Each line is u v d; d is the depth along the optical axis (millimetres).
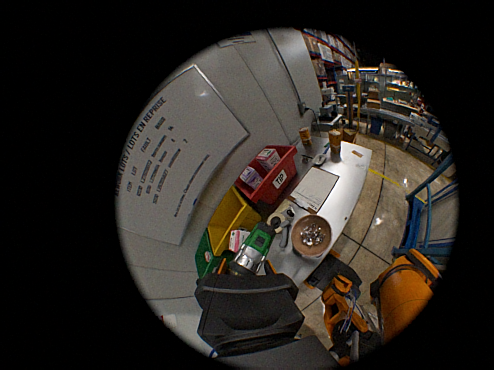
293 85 412
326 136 1224
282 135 705
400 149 967
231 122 368
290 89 442
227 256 511
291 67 272
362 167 471
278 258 460
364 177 443
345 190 470
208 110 229
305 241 413
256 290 58
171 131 141
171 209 288
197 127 243
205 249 554
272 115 529
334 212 450
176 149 210
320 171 589
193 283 519
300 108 622
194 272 524
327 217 455
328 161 604
